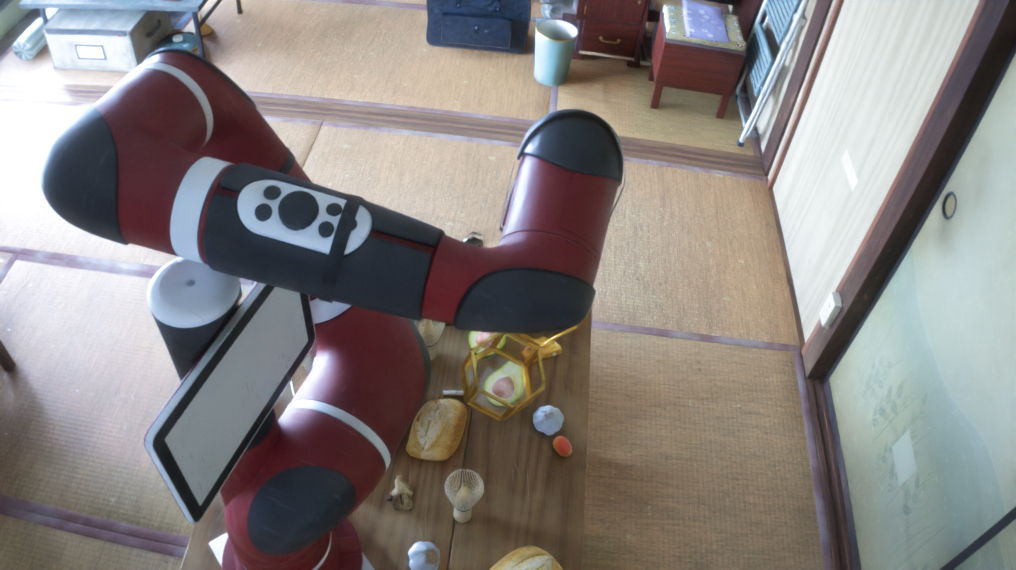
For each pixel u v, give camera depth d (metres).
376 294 0.594
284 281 0.602
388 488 1.197
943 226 1.669
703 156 3.000
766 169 2.940
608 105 3.173
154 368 2.128
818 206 2.393
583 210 0.617
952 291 1.602
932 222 1.724
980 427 1.421
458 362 1.372
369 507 1.172
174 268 0.646
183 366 0.665
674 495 2.003
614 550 1.887
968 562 1.325
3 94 2.974
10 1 3.288
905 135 1.819
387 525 1.155
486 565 1.125
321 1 3.604
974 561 1.306
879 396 1.903
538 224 0.607
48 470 1.873
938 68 1.658
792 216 2.633
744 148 3.060
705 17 3.009
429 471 1.223
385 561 1.115
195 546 1.097
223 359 0.674
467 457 1.246
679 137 3.067
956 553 1.424
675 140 3.050
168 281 0.636
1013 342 1.345
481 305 0.589
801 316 2.442
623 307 2.432
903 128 1.833
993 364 1.405
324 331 0.876
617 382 2.235
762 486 2.037
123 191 0.583
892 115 1.901
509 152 2.905
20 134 2.797
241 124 0.748
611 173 0.638
